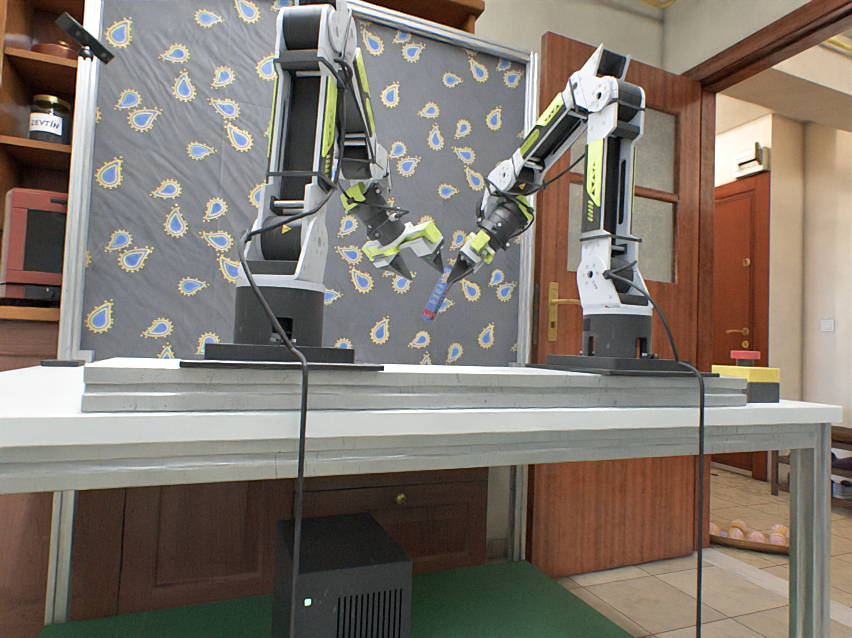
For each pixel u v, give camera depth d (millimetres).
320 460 516
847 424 3515
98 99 1210
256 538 1395
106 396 447
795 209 3826
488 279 1588
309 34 615
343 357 531
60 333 1013
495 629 1158
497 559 2122
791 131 3833
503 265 1609
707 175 2404
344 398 525
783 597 1884
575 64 2052
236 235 1317
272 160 609
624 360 669
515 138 1638
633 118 783
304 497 1437
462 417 561
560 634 1149
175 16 1277
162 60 1263
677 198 2265
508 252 1617
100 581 1254
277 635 1018
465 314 1555
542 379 615
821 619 798
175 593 1313
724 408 711
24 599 1205
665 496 2188
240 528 1375
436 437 560
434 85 1536
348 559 927
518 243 1632
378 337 1451
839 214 3630
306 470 507
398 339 1473
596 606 1762
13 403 479
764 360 3695
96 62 1185
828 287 3670
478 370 650
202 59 1297
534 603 1284
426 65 1528
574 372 705
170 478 462
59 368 952
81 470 443
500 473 2165
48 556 1218
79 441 428
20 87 1520
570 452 625
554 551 1955
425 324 1506
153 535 1298
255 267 555
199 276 1282
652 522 2155
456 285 1546
